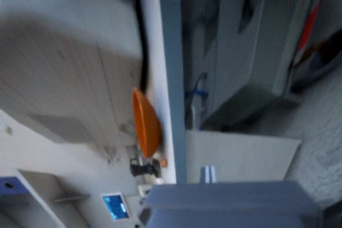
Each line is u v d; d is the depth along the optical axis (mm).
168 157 244
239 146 323
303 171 542
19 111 264
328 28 387
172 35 147
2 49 153
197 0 509
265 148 383
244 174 393
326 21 386
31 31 139
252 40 298
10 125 430
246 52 317
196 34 558
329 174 474
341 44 348
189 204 51
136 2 176
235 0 306
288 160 496
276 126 584
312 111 467
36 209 572
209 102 478
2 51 155
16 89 210
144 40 188
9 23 132
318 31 405
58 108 269
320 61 384
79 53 167
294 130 530
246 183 53
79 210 663
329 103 426
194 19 377
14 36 142
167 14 137
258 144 357
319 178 503
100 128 380
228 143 300
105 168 630
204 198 51
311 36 420
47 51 161
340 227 386
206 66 442
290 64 374
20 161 480
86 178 611
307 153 514
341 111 409
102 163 614
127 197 639
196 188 57
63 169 553
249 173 405
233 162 341
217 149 292
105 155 604
